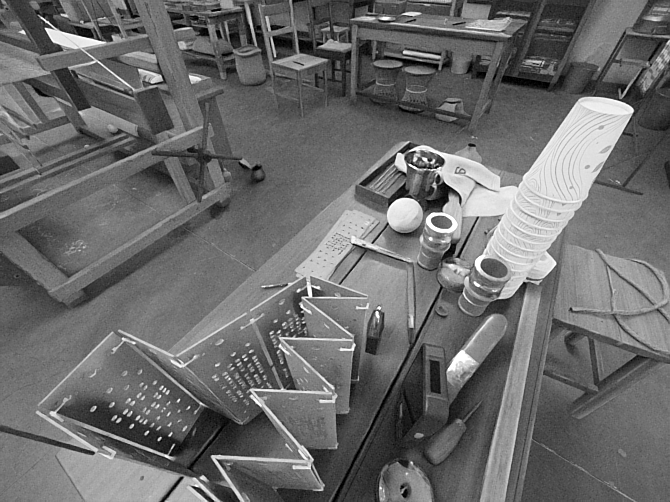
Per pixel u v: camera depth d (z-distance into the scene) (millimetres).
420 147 814
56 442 158
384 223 689
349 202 746
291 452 379
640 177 2189
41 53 1155
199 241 1745
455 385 401
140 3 1203
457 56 3986
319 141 2624
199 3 3707
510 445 377
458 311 523
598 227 1808
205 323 509
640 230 1787
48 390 1164
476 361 401
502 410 405
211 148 1711
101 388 253
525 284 563
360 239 632
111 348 252
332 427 290
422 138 2651
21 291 1500
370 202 745
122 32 3903
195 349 243
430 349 295
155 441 337
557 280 569
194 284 1524
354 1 3819
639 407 1108
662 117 2650
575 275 927
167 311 1412
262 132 2757
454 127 2806
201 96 1924
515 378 435
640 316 823
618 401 1123
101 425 263
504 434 385
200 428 398
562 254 617
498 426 392
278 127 2831
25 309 1425
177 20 5777
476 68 3698
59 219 1895
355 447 382
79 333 1335
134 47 1284
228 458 187
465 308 509
